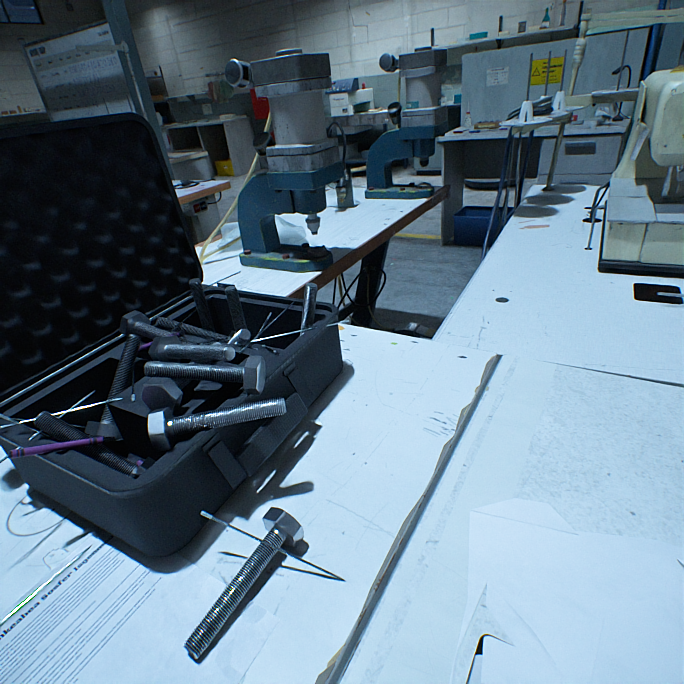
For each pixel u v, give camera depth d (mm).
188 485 426
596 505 437
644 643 321
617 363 655
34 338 552
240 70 914
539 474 478
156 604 400
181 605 396
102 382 602
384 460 520
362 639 356
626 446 498
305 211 1038
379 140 1616
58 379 567
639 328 729
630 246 878
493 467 492
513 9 4984
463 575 392
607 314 778
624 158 1124
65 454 439
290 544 425
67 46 3453
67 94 3731
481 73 3088
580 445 506
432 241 3506
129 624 387
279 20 6426
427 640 350
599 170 2620
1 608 414
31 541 477
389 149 1613
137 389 527
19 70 7174
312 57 878
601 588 368
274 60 866
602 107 2558
